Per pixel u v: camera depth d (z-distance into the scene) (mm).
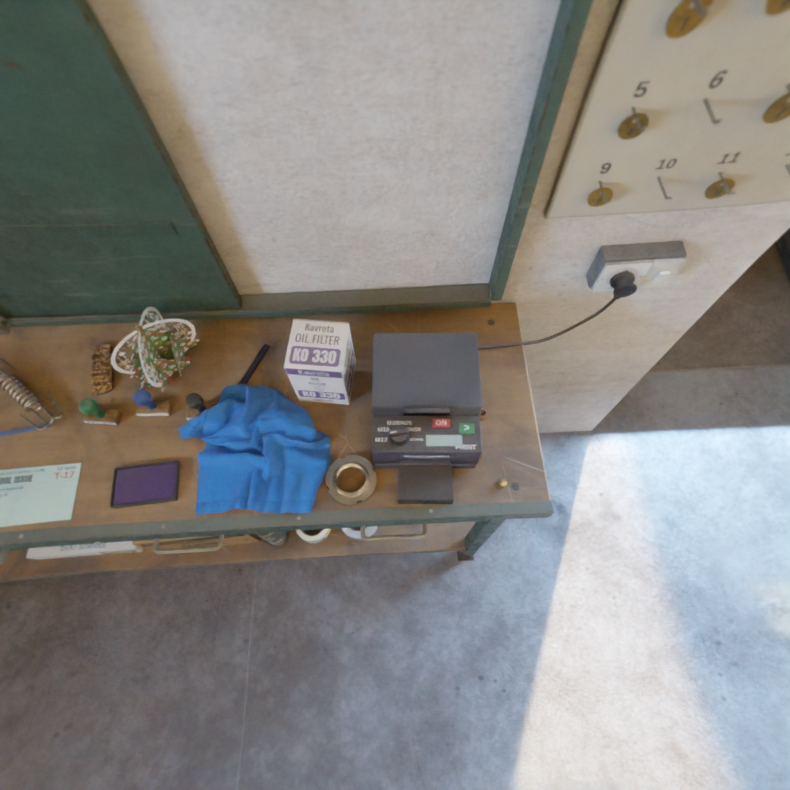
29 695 1660
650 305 1204
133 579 1781
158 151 724
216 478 992
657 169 824
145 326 960
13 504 981
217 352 1109
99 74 632
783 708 1620
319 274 1040
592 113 729
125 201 801
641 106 725
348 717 1606
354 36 638
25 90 654
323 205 876
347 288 1085
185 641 1700
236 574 1780
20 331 1137
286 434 995
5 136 707
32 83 646
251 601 1744
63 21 590
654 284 1052
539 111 701
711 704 1615
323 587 1758
